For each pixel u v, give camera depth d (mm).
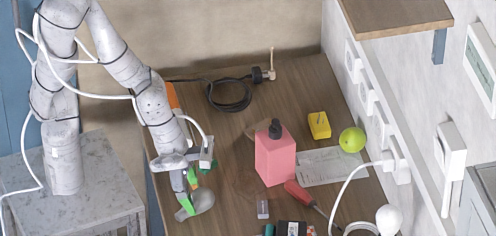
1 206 3635
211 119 3585
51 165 3379
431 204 2918
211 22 3683
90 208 3409
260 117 3591
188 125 3568
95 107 3791
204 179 3423
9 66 3700
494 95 2416
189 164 3267
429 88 2885
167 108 3083
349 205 3359
